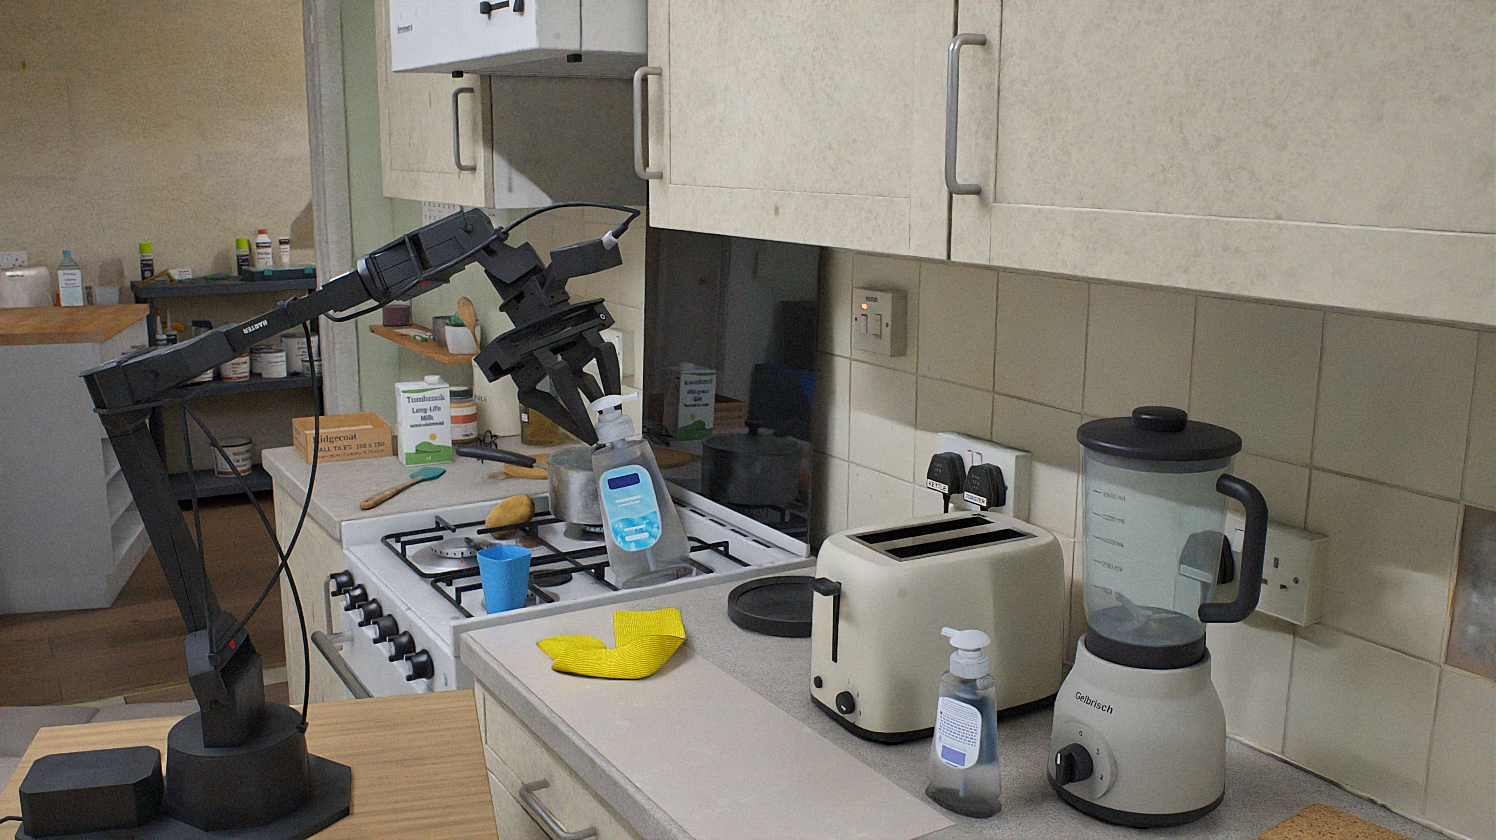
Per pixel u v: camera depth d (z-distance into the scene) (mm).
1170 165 983
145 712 2833
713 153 1557
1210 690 1201
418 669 1772
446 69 2018
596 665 1526
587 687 1504
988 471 1598
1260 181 917
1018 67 1110
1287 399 1278
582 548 2155
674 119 1629
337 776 1313
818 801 1242
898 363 1804
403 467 2532
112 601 4407
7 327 4271
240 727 1214
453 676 1714
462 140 2284
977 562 1364
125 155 5458
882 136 1278
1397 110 824
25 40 5191
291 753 1238
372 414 2756
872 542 1446
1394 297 836
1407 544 1183
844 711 1367
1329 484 1247
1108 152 1034
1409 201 823
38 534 4267
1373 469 1205
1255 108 914
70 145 5344
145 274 5478
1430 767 1185
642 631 1670
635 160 1644
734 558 2057
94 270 5475
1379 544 1208
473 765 1359
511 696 1527
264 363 5618
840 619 1381
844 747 1358
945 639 1354
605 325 1210
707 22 1538
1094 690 1202
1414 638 1186
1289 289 903
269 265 5751
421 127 2468
